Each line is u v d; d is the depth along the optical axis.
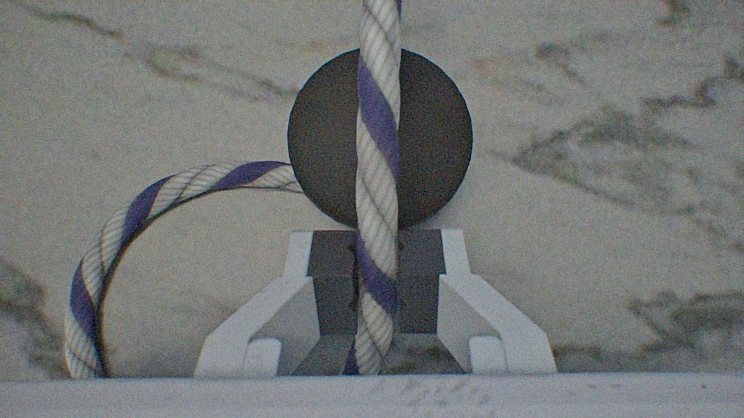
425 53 0.196
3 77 0.193
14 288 0.187
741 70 0.198
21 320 0.186
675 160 0.195
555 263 0.191
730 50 0.199
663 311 0.191
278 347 0.101
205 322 0.187
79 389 0.086
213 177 0.183
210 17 0.196
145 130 0.192
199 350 0.187
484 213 0.192
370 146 0.116
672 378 0.085
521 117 0.195
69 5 0.195
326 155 0.160
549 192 0.193
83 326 0.179
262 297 0.112
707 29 0.199
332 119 0.161
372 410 0.081
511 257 0.191
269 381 0.087
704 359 0.190
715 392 0.082
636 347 0.190
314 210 0.191
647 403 0.081
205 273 0.189
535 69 0.197
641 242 0.193
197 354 0.187
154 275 0.188
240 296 0.188
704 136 0.196
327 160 0.160
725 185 0.195
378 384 0.086
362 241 0.122
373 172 0.116
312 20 0.197
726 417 0.079
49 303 0.187
